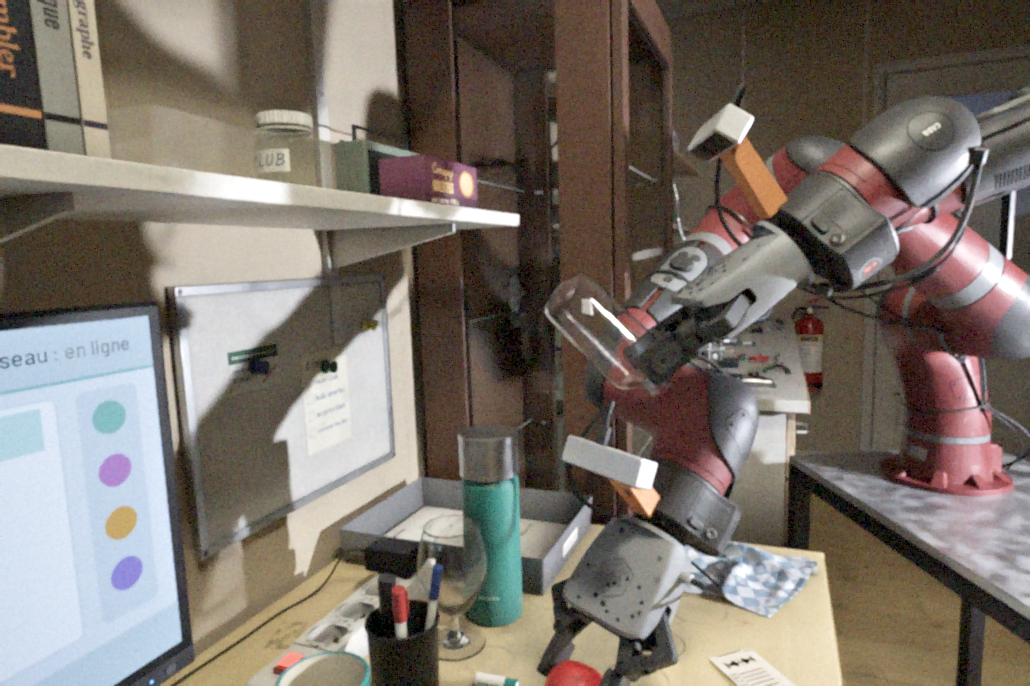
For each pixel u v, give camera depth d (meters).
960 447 1.147
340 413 1.015
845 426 3.603
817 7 3.385
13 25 0.398
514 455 0.793
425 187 0.815
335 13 1.002
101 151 0.451
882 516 1.056
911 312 1.085
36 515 0.426
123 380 0.481
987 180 0.676
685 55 3.652
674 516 0.635
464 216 0.858
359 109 1.064
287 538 0.925
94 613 0.464
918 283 0.917
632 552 0.636
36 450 0.425
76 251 0.640
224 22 0.803
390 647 0.622
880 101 3.327
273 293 0.876
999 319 0.926
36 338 0.424
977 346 0.984
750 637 0.766
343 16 1.020
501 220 0.972
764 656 0.730
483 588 0.797
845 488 1.176
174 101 0.739
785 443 1.596
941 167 0.548
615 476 0.574
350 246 0.971
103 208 0.530
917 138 0.547
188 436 0.752
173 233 0.741
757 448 1.622
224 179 0.487
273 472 0.883
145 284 0.710
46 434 0.431
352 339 1.041
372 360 1.094
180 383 0.745
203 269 0.781
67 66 0.429
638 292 0.835
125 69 0.684
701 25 3.601
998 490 1.122
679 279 0.842
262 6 0.861
